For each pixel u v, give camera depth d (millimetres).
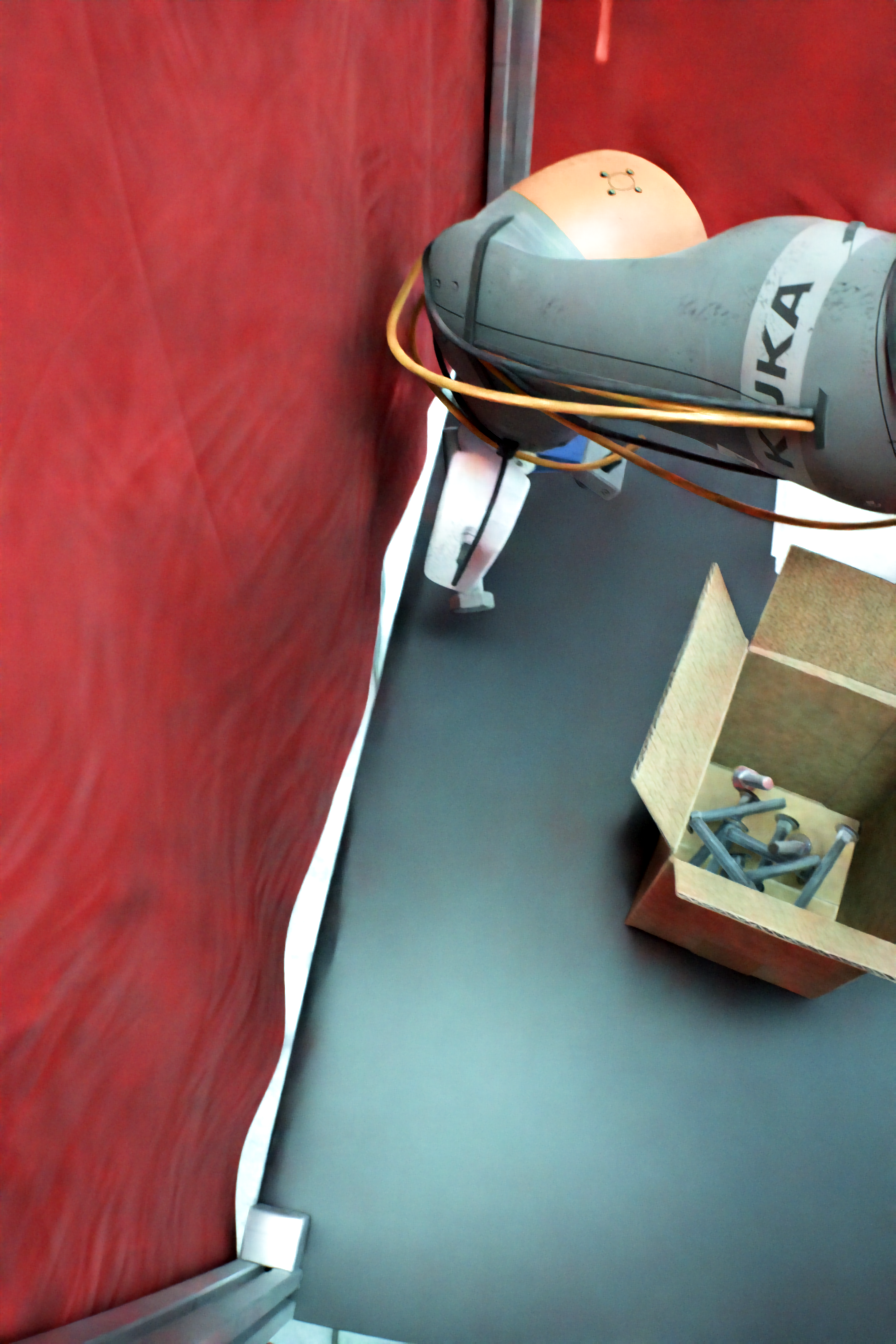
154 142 247
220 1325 320
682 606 810
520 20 758
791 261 388
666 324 429
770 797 714
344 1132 590
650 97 849
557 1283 535
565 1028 630
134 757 321
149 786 338
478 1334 515
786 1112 595
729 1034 626
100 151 222
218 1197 514
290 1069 611
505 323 485
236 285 336
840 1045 619
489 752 739
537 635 793
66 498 254
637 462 519
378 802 716
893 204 885
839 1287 523
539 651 786
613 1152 584
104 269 245
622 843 702
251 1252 513
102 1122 327
